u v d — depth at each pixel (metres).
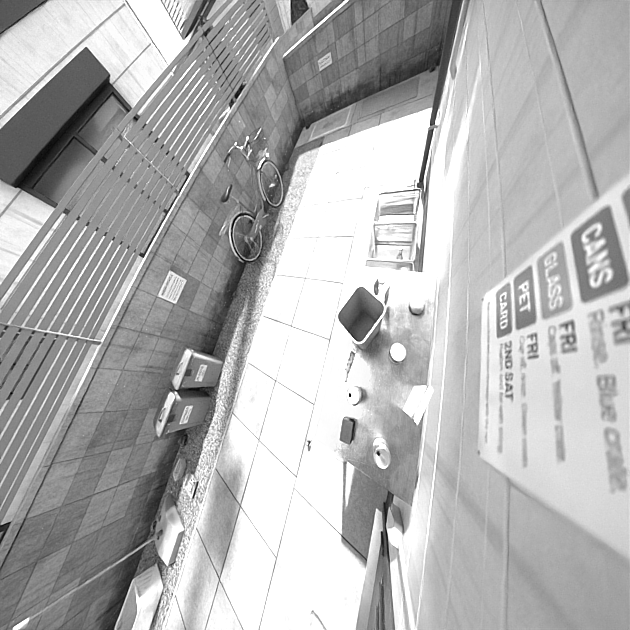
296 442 1.506
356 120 2.785
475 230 0.431
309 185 2.767
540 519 0.164
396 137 2.182
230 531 1.510
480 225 0.406
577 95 0.188
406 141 2.071
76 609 1.453
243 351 2.218
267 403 1.784
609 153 0.149
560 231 0.188
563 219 0.190
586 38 0.182
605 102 0.157
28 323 1.093
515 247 0.270
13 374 1.062
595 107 0.166
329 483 1.278
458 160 0.655
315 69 2.820
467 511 0.282
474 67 0.583
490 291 0.320
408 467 0.542
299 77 2.987
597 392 0.133
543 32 0.255
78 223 1.235
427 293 0.690
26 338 1.093
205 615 1.361
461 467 0.326
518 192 0.278
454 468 0.351
